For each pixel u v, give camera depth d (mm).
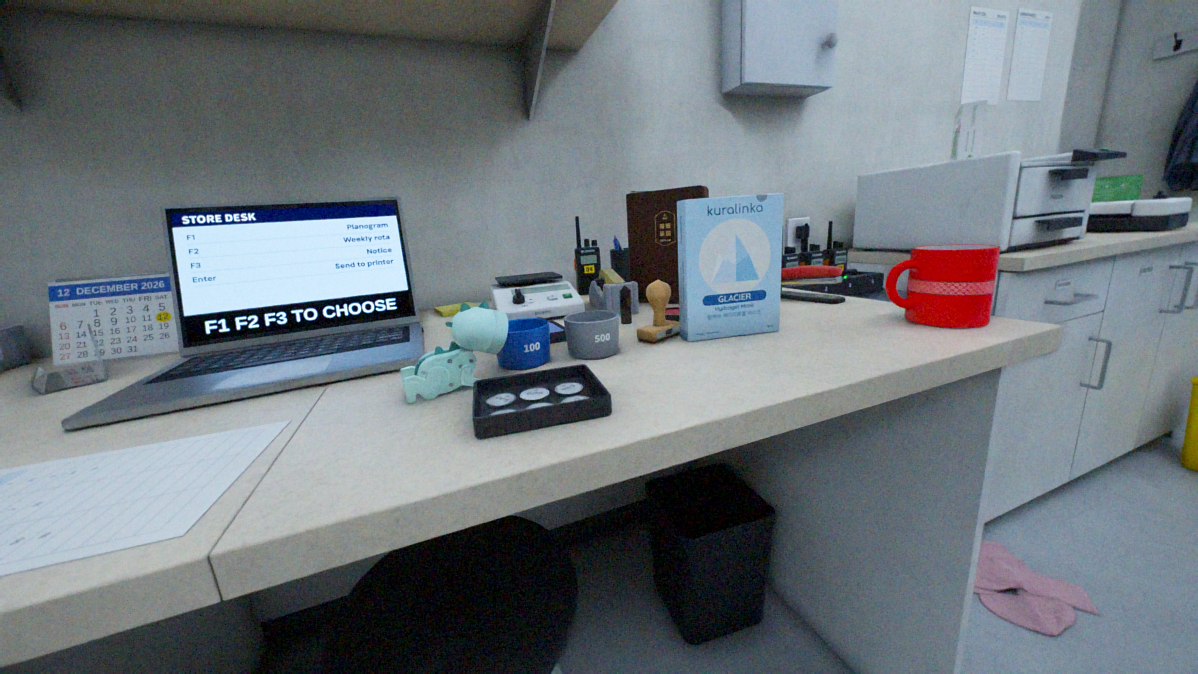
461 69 845
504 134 896
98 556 211
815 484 800
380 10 698
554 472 267
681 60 1008
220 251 593
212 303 583
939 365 392
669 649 844
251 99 738
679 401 341
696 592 806
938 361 390
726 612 843
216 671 735
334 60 769
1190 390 1350
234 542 214
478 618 464
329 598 931
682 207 477
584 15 766
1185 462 1259
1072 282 968
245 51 723
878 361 395
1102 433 1174
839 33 1156
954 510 576
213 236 592
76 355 629
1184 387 1327
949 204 986
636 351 484
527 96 890
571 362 462
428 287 898
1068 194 955
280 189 776
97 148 680
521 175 924
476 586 505
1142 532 1040
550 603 478
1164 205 1103
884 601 697
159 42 683
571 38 854
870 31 1193
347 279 648
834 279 646
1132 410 1218
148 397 411
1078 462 1154
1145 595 880
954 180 970
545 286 763
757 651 827
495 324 393
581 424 314
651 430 297
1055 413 1055
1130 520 1080
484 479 253
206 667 711
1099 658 768
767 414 324
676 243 717
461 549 569
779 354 436
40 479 292
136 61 678
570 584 502
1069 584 913
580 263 901
